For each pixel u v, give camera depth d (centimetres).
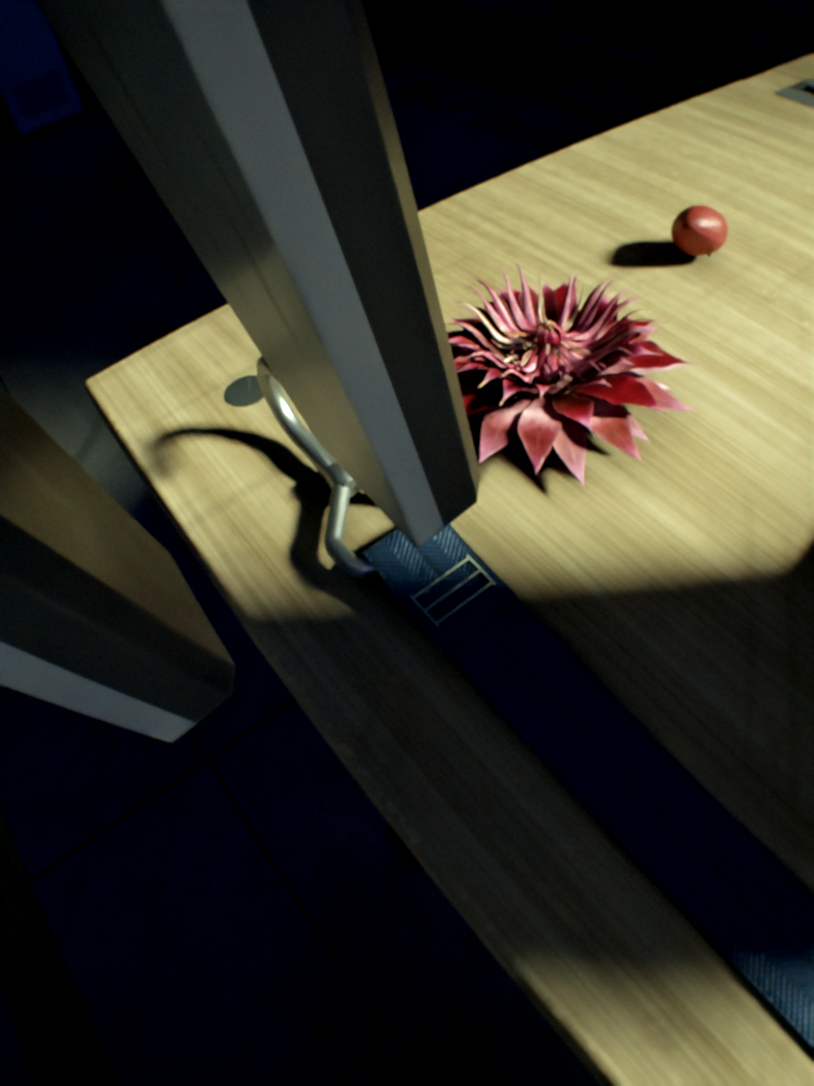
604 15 240.1
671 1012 13.0
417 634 19.2
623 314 26.6
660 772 16.0
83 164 236.4
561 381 22.2
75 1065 75.1
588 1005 13.3
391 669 18.6
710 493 21.0
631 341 22.1
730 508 20.6
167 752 100.4
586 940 14.1
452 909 84.2
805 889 14.0
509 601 18.8
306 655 19.1
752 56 224.5
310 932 83.9
